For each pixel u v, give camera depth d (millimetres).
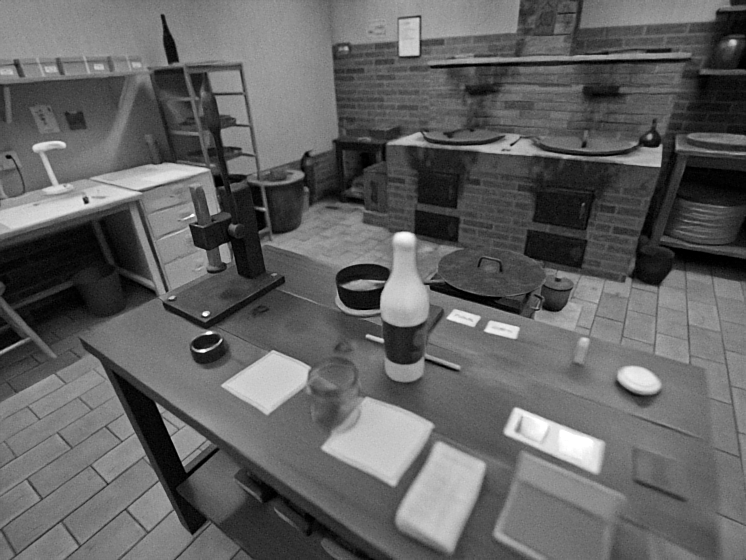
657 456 573
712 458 570
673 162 2839
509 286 1274
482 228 2951
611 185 2353
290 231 3591
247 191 987
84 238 2592
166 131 2827
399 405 689
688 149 2352
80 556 1226
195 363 809
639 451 582
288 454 611
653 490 533
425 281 905
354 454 605
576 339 826
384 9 3581
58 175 2386
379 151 3694
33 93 2190
